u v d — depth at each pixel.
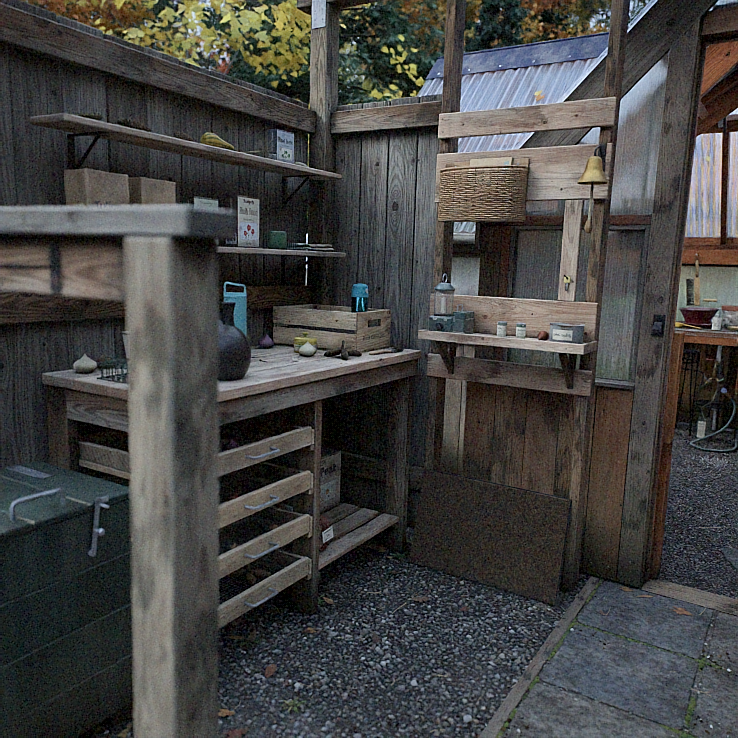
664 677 2.086
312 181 2.976
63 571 1.598
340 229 3.015
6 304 1.882
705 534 3.233
